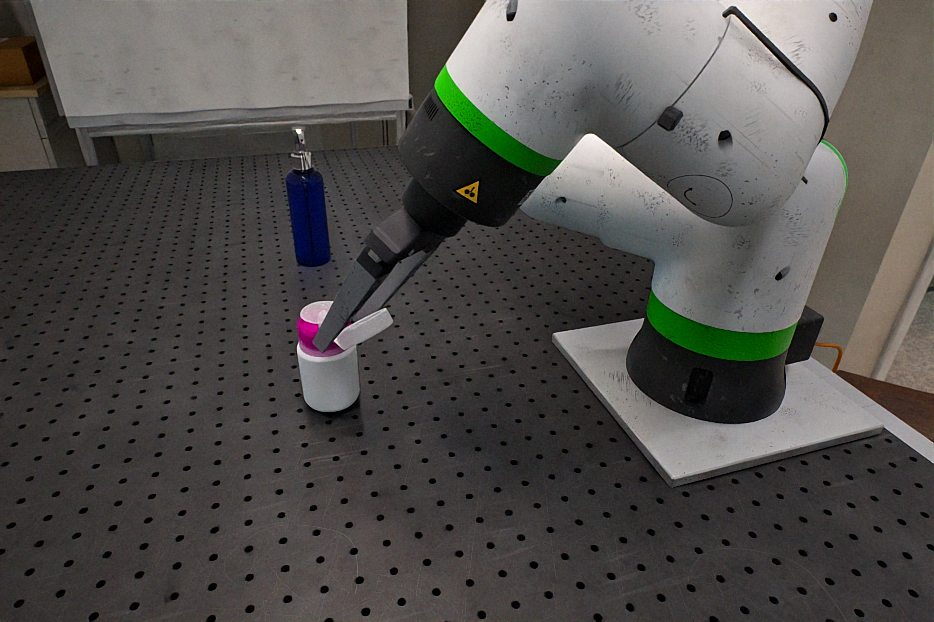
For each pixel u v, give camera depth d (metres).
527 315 0.748
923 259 1.642
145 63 1.655
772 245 0.478
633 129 0.366
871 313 1.691
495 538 0.459
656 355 0.581
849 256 1.683
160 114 1.738
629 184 0.524
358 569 0.434
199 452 0.533
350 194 1.117
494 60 0.355
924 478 0.521
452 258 0.886
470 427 0.567
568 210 0.582
